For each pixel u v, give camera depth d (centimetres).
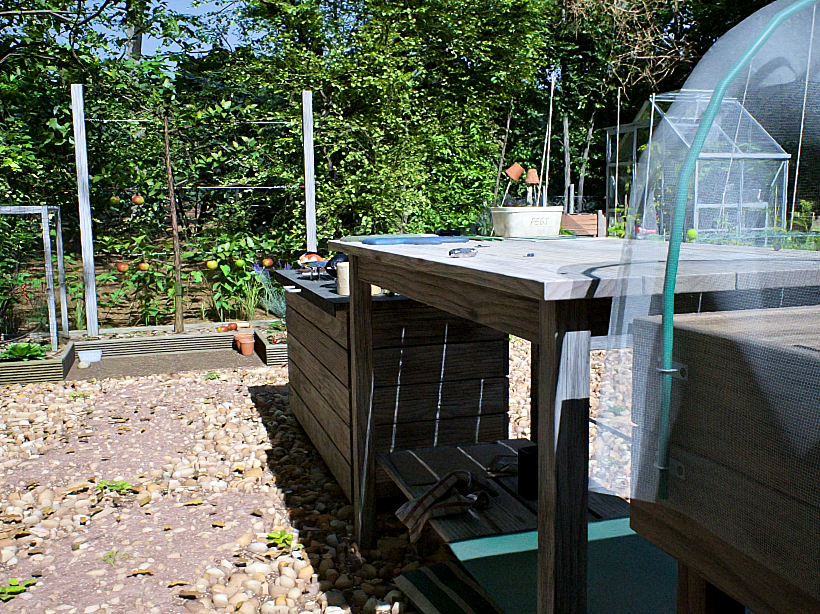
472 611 156.2
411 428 213.6
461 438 218.3
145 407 340.2
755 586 63.5
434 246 156.0
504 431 222.0
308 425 271.8
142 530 209.1
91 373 411.7
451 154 954.6
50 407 344.2
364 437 191.5
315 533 207.7
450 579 171.0
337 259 236.0
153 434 298.9
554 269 97.1
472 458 191.3
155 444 286.2
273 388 372.4
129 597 173.5
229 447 282.3
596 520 152.8
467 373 216.5
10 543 203.7
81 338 478.9
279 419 317.9
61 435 304.2
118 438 294.3
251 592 176.5
